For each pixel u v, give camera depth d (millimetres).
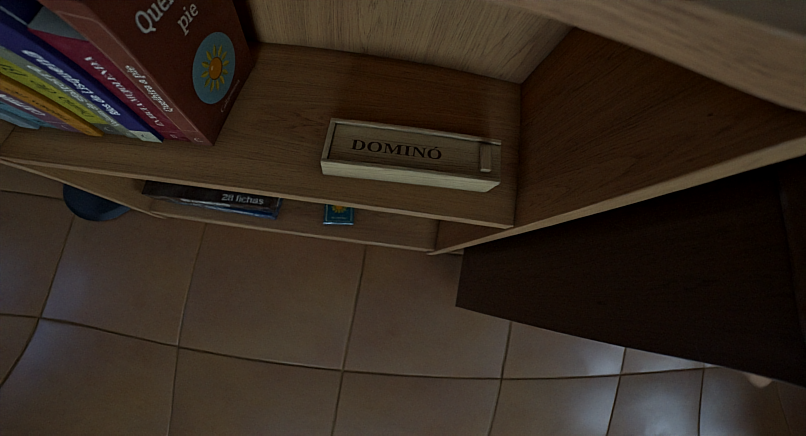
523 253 491
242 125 376
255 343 731
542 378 827
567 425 800
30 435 581
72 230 702
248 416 678
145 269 722
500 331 839
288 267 790
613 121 253
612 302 292
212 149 362
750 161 142
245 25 373
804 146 119
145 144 348
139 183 614
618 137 245
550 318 383
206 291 739
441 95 433
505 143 431
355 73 420
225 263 764
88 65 197
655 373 886
